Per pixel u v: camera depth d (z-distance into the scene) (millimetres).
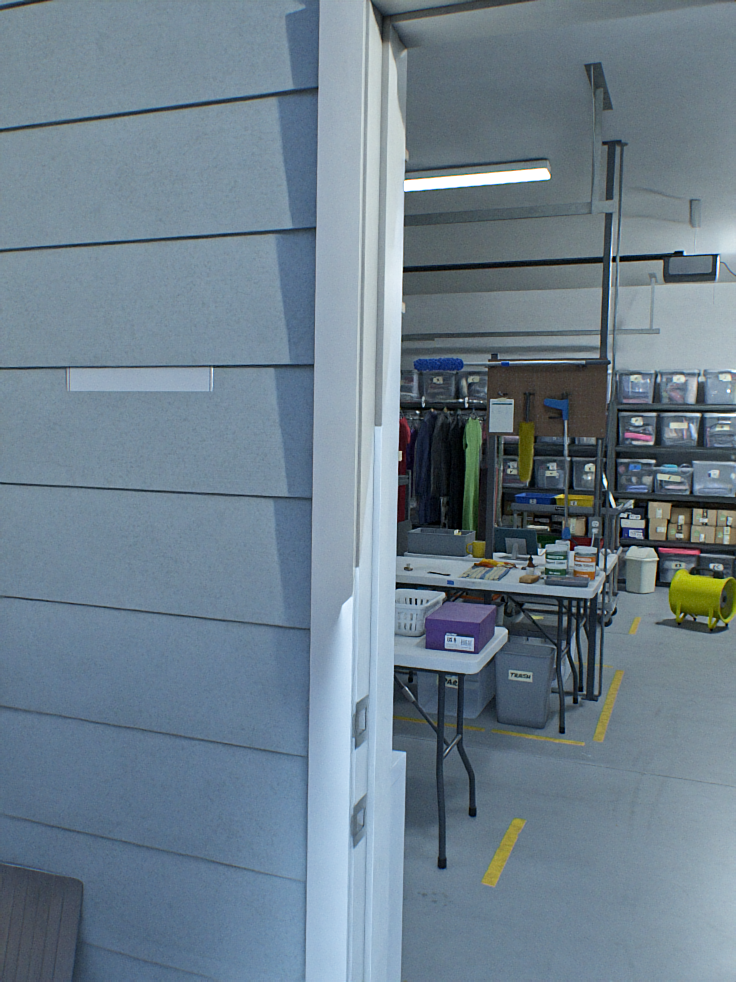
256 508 1192
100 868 1327
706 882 2888
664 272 6081
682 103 4066
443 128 4465
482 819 3324
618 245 4684
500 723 4424
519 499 6887
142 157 1219
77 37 1245
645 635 6431
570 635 4678
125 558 1272
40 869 1366
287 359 1155
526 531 5073
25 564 1338
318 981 1190
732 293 8760
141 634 1273
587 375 4706
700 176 5203
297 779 1196
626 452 9226
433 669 2869
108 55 1227
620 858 3040
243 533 1201
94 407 1276
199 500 1224
